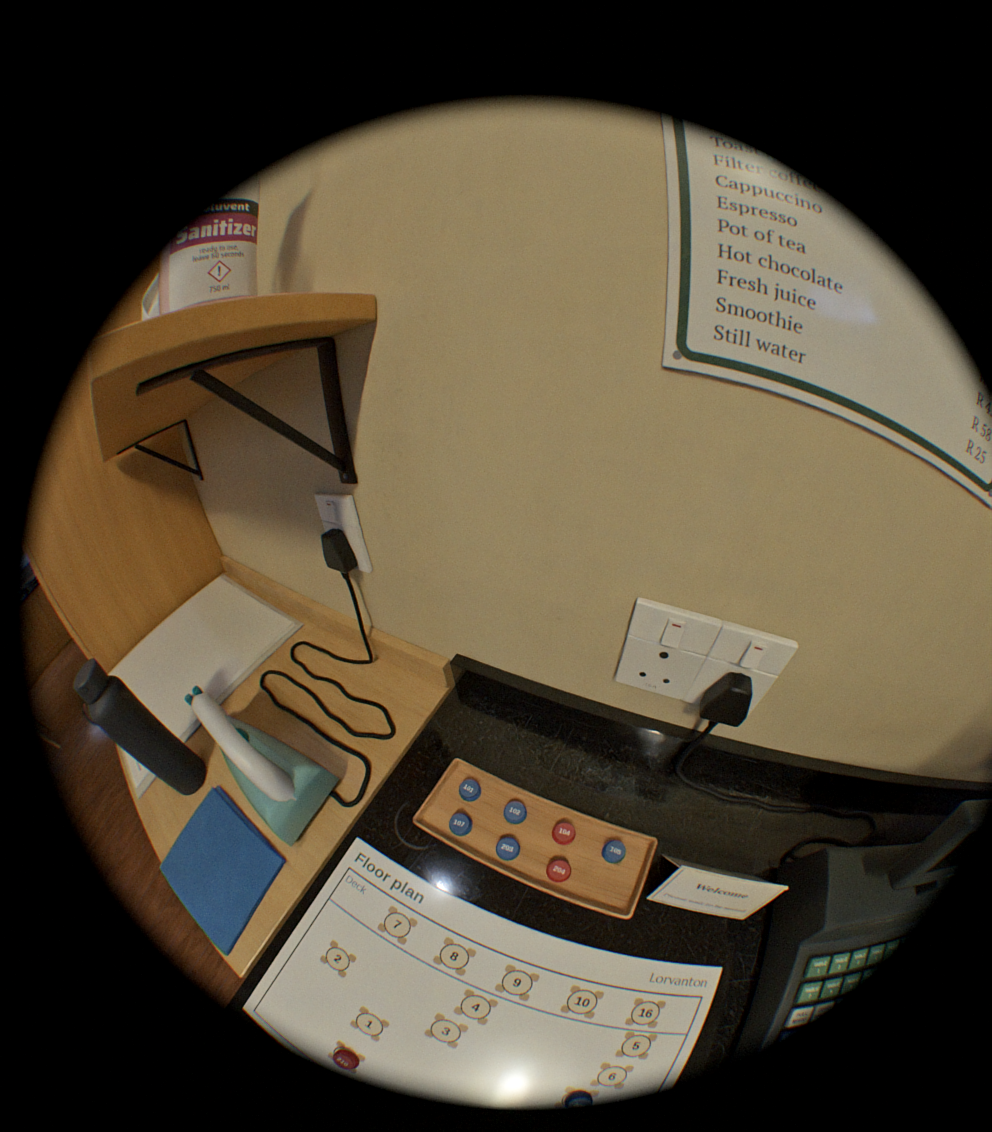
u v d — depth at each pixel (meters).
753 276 0.104
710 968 0.162
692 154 0.056
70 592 0.289
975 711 0.137
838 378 0.116
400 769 0.362
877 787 0.247
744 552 0.219
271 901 0.211
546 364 0.198
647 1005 0.143
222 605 0.625
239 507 0.525
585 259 0.140
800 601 0.216
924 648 0.164
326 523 0.395
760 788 0.321
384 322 0.212
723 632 0.254
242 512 0.530
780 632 0.239
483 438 0.253
